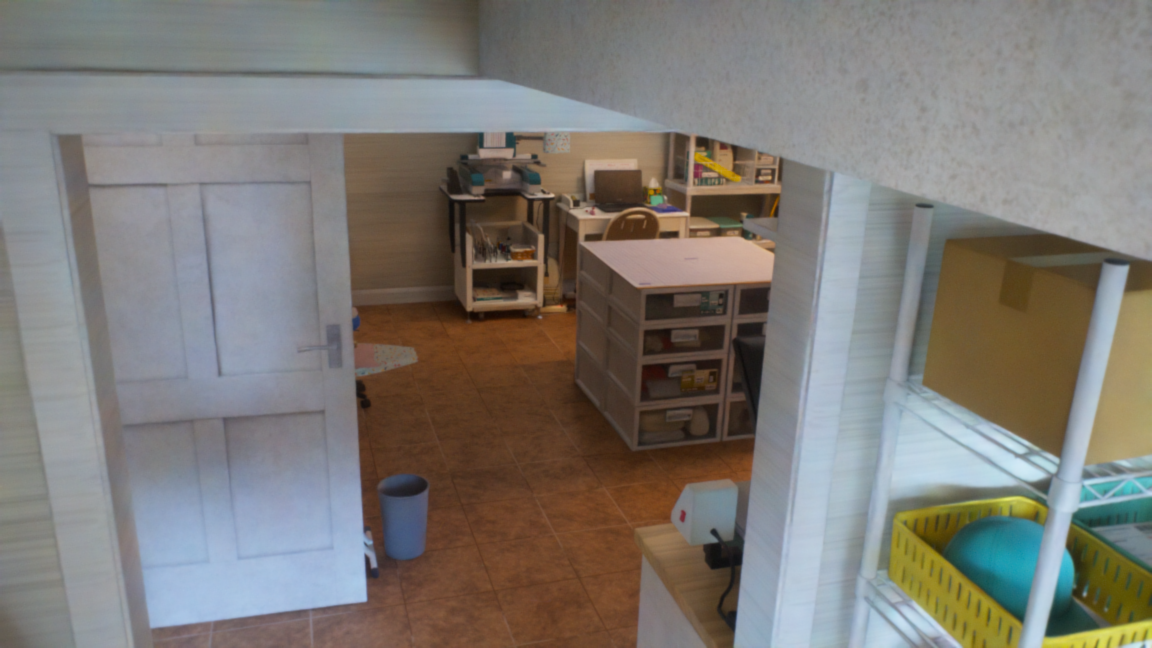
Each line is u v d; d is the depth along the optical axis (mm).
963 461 1510
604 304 4877
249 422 3024
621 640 3179
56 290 1008
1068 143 272
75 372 1043
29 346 1017
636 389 4506
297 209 2849
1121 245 257
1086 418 1028
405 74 1059
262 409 3007
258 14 994
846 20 375
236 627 3182
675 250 5096
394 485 3684
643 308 4376
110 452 1127
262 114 1014
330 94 1027
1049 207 281
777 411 1441
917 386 1431
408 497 3508
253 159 2756
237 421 3012
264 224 2837
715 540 2076
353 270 6757
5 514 1082
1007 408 1184
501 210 6945
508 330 6383
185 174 2719
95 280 1110
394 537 3575
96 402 1072
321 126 1040
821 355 1341
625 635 3206
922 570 1369
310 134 2775
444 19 1053
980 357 1223
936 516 1467
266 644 3101
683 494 2075
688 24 520
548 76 801
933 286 1379
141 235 2754
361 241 6707
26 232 980
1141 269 1131
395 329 6334
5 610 1118
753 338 2049
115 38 961
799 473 1402
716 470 4436
